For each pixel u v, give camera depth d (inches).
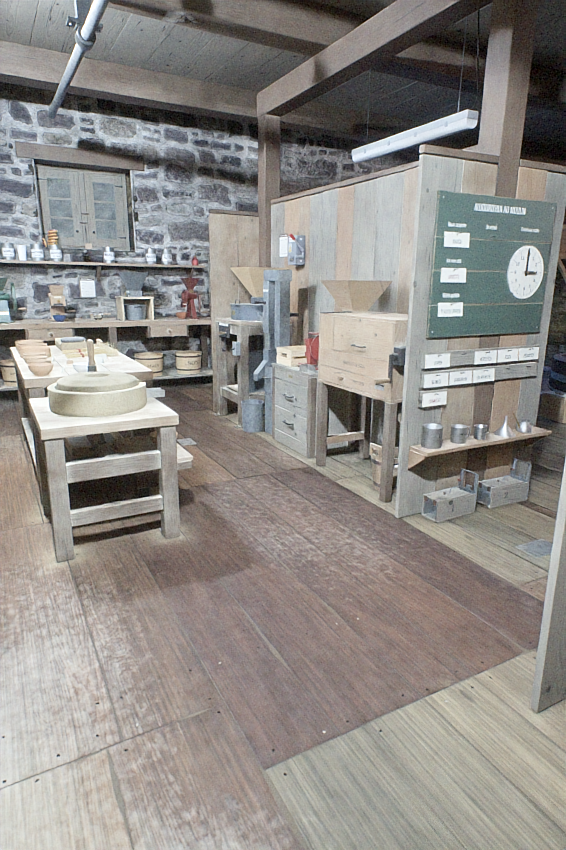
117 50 188.27
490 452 131.87
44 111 225.92
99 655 77.25
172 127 250.75
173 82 209.28
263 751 61.84
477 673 74.69
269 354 187.70
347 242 164.72
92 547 107.96
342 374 140.52
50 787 57.54
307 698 69.68
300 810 55.23
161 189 254.62
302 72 170.98
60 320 228.32
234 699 69.35
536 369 131.91
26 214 231.04
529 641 81.40
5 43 182.67
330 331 143.22
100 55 192.88
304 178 287.23
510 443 134.63
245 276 194.80
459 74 181.23
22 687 71.22
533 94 198.24
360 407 168.25
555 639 65.86
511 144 112.85
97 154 238.29
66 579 96.45
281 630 83.00
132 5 136.69
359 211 158.01
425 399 116.54
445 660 76.98
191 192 260.82
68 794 56.78
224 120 260.98
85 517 102.98
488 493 128.75
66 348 163.33
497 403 129.05
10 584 94.76
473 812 55.33
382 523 120.09
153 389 117.74
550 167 119.34
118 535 113.20
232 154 266.45
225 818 54.33
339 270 169.98
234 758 60.97
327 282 145.12
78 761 60.63
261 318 191.11
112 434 154.01
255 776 58.82
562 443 181.99
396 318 124.94
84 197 249.05
